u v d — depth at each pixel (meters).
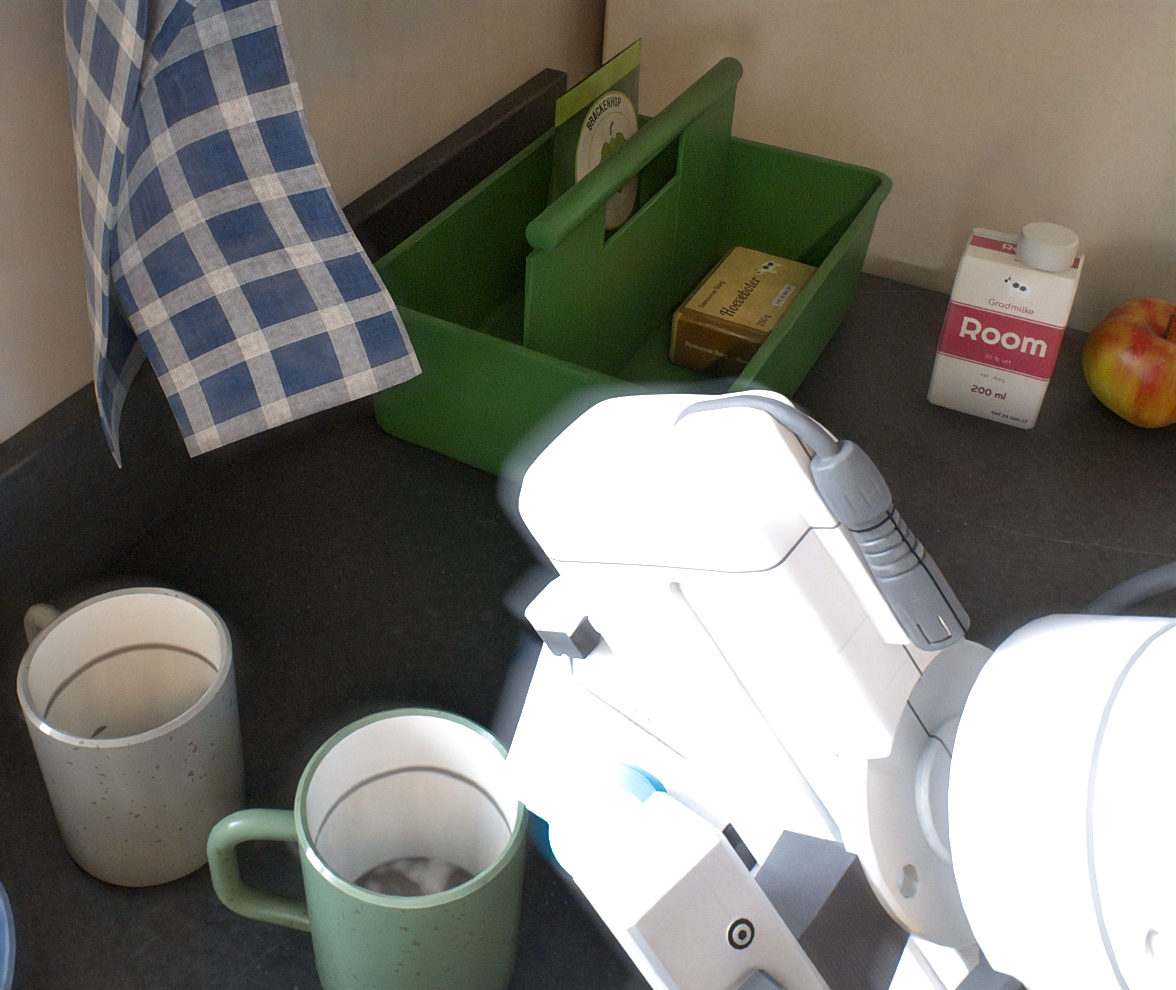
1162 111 0.812
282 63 0.540
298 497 0.727
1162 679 0.219
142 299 0.572
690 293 0.902
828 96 0.923
